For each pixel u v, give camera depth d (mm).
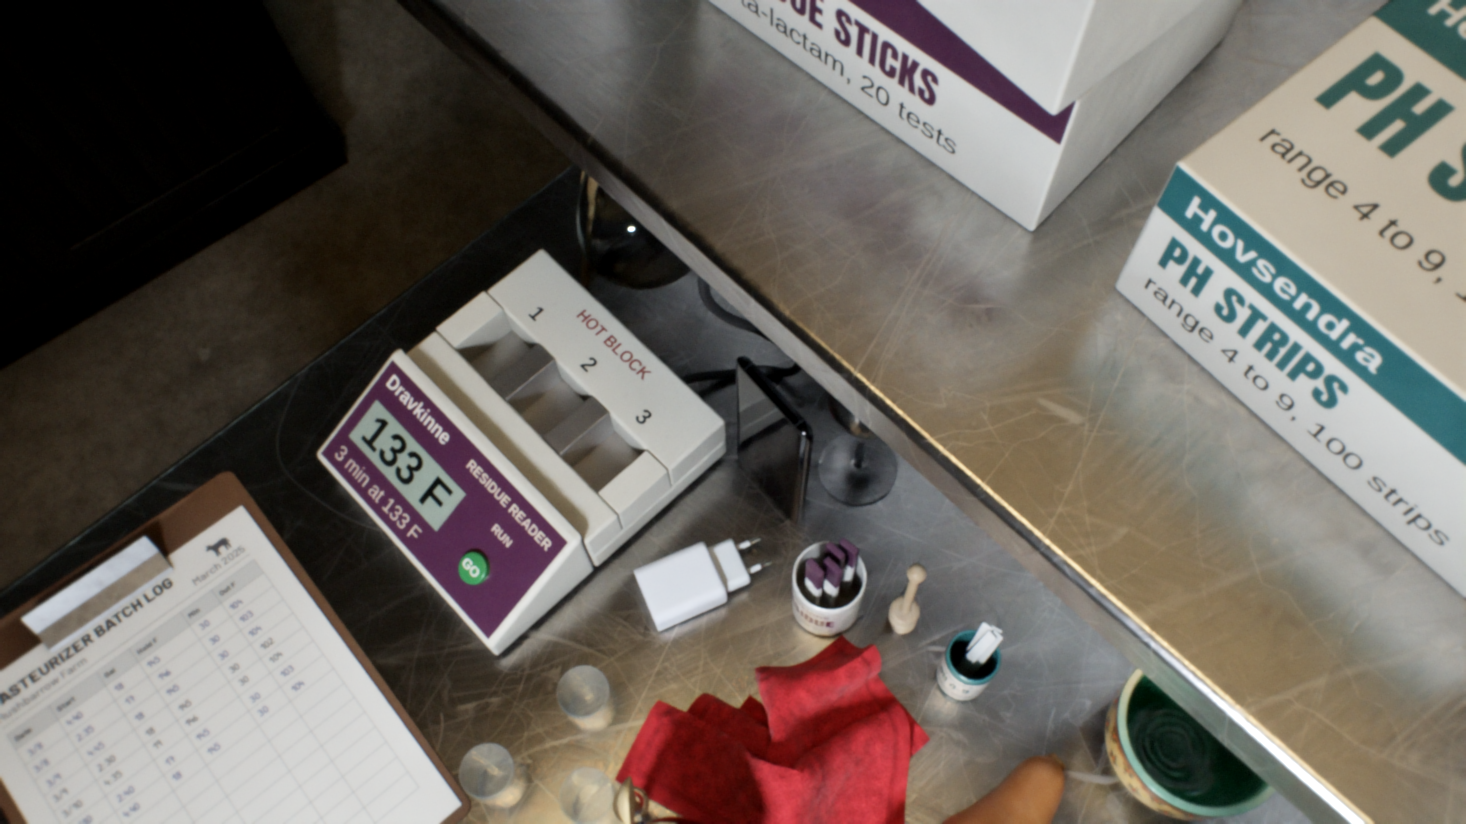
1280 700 309
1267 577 322
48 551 1818
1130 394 344
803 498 827
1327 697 309
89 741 823
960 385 346
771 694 786
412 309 960
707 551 844
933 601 855
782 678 794
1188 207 310
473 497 829
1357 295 287
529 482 818
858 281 361
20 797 810
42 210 1785
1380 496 319
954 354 350
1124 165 376
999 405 344
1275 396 328
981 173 363
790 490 830
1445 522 306
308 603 859
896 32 345
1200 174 302
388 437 855
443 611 859
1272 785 317
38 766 818
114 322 1975
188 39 1735
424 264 2011
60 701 835
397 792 805
